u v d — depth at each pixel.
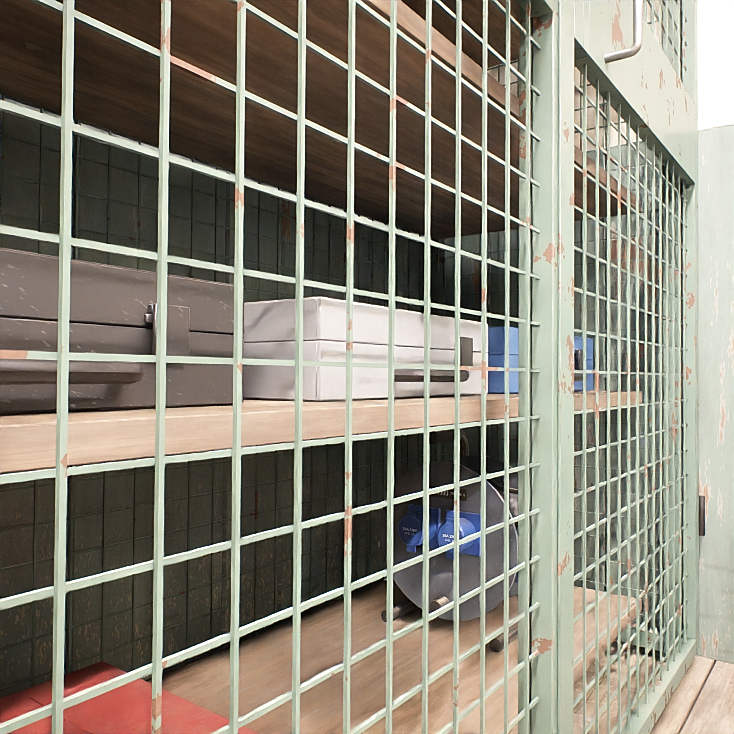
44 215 0.911
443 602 1.179
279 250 1.248
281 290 1.291
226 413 0.479
